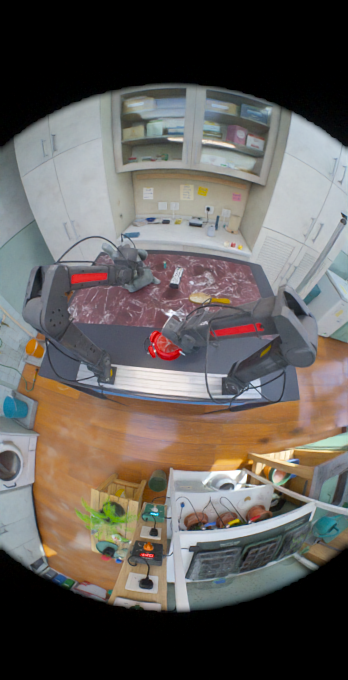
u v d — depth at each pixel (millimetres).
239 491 614
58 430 1139
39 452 994
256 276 900
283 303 193
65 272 216
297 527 187
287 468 599
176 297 770
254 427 1231
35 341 1381
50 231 870
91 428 1190
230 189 874
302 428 1186
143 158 613
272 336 690
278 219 682
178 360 623
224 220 1192
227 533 259
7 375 1114
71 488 882
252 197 821
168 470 1066
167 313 723
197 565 164
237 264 944
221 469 1066
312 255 812
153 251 974
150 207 1153
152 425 1241
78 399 1299
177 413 1295
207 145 497
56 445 1067
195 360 625
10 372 1163
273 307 199
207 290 802
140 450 1137
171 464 1092
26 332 1400
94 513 436
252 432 1210
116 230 983
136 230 1110
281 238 805
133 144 480
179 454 1134
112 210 816
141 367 605
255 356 335
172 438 1196
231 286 829
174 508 450
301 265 946
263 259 1029
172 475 889
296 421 1227
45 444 1049
